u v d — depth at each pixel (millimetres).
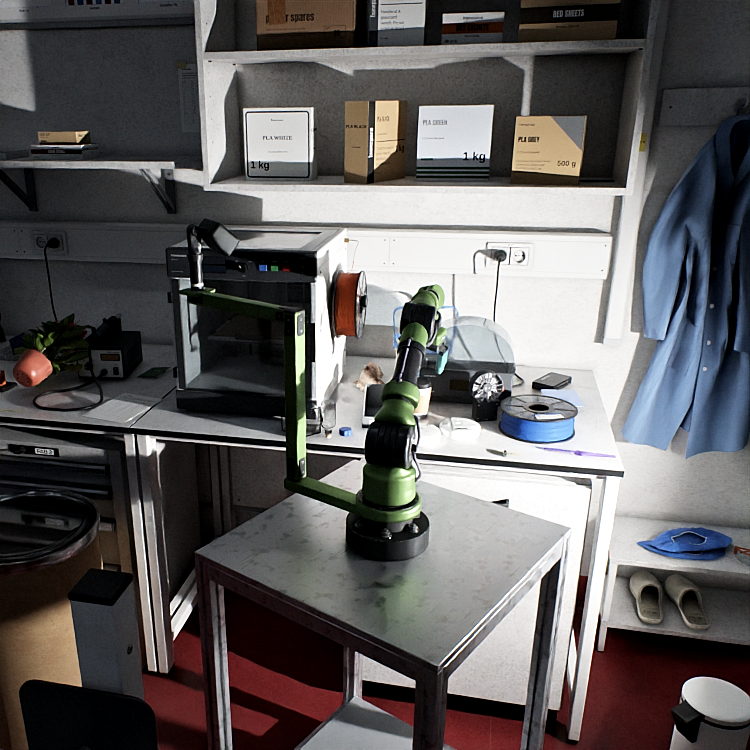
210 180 2357
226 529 3093
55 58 2665
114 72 2634
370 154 2262
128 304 2935
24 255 2884
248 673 2571
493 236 2460
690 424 2514
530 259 2447
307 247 2106
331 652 2662
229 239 1687
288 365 1598
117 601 656
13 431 2444
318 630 1426
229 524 3080
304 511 1745
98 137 2729
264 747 2275
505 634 2205
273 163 2402
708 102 2237
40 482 2418
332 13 2153
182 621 2638
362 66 2418
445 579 1490
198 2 2174
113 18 2568
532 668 1787
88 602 651
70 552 2083
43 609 2086
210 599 1610
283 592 1458
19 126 2785
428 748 1332
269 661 2624
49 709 701
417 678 1300
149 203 2771
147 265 2859
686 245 2371
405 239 2527
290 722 2365
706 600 2698
